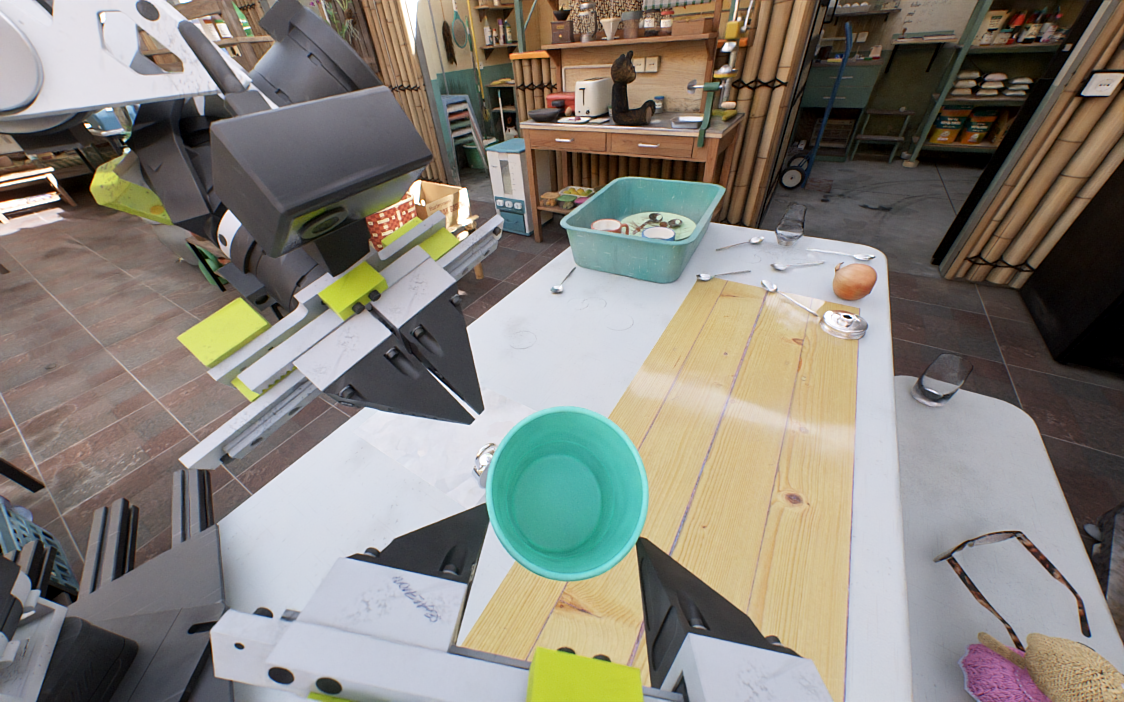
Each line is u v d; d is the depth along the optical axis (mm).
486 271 2556
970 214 2036
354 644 100
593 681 95
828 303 783
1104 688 403
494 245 252
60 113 155
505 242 2902
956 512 732
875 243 2504
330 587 113
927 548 687
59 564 1146
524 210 2817
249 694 360
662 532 450
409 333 204
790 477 493
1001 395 1478
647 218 1139
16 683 280
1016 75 3278
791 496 473
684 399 608
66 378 1947
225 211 201
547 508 258
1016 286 1962
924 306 1946
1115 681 406
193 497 495
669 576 159
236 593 430
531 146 2445
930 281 2119
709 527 451
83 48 150
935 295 2014
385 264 215
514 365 700
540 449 252
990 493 756
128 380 1902
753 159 2287
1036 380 1524
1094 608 605
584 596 404
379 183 149
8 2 137
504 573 428
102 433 1633
